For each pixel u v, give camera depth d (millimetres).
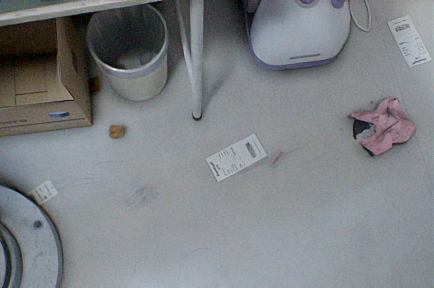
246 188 1394
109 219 1350
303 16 1312
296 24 1313
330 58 1451
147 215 1358
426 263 1365
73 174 1378
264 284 1326
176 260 1330
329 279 1339
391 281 1347
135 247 1333
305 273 1339
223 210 1374
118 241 1335
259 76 1491
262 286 1324
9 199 1304
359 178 1420
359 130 1458
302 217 1381
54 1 700
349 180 1417
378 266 1356
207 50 1505
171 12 1533
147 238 1342
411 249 1373
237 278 1326
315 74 1502
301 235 1367
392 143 1455
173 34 1513
